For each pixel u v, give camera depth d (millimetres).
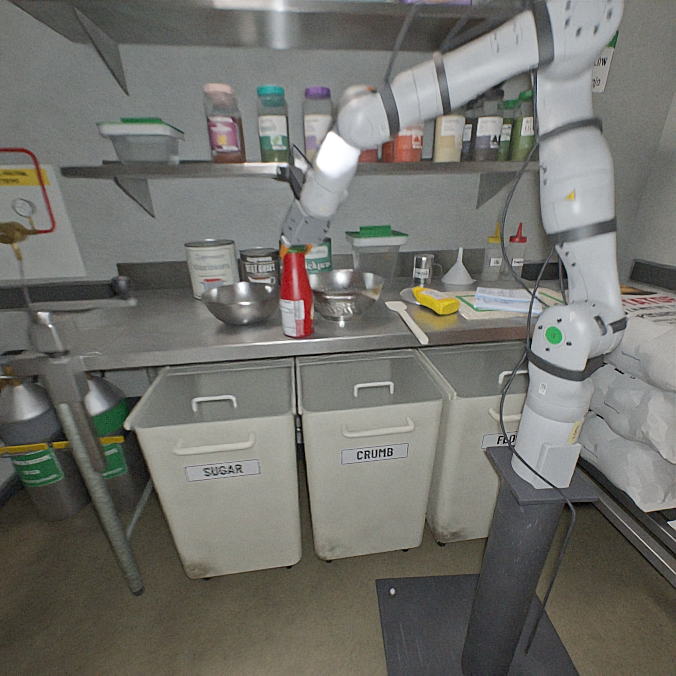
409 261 1383
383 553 1275
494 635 801
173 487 938
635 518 1390
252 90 1113
